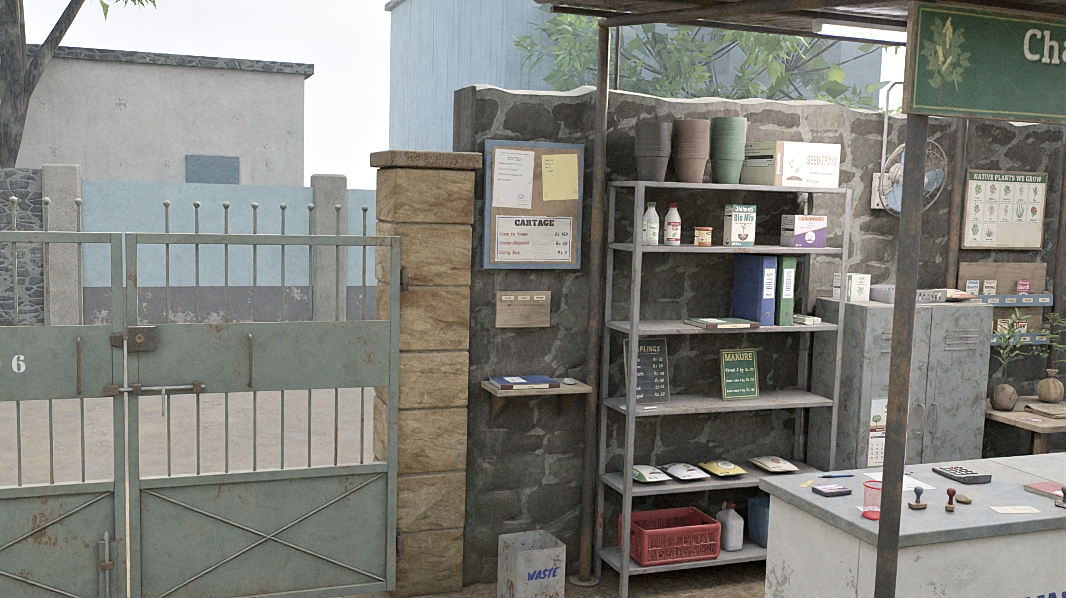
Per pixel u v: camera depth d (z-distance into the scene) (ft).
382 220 14.701
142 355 12.713
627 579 14.658
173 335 12.816
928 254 17.370
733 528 15.547
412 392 14.200
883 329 15.472
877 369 15.511
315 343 13.456
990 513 10.087
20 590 12.571
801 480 11.086
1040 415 16.601
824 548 10.251
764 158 15.052
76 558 12.759
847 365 15.771
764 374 16.501
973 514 10.038
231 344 13.078
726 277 16.018
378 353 13.771
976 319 16.092
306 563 13.802
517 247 14.568
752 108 15.851
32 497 12.501
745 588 15.387
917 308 15.656
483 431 14.910
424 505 14.449
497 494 15.106
